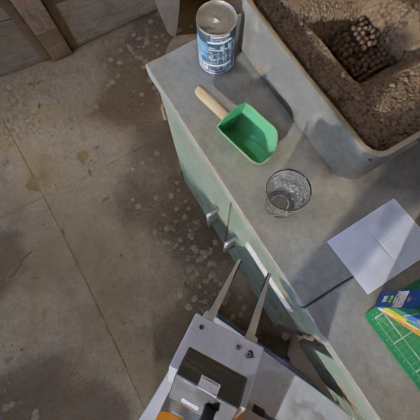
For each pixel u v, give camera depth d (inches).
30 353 53.38
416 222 26.64
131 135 64.32
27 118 65.36
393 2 27.40
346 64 27.33
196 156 33.08
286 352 53.05
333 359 26.04
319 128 26.24
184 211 59.84
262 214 26.89
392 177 27.75
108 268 56.98
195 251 57.57
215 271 56.68
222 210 36.17
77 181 61.62
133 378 52.16
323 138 26.46
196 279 56.31
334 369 27.55
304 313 25.78
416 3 26.85
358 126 23.96
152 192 60.93
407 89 24.82
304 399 28.77
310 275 25.47
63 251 57.88
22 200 60.59
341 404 33.20
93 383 52.05
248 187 27.58
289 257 25.87
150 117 65.45
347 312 24.71
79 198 60.66
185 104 29.91
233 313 54.72
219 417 12.21
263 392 28.91
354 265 25.67
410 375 23.51
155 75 30.78
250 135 28.78
